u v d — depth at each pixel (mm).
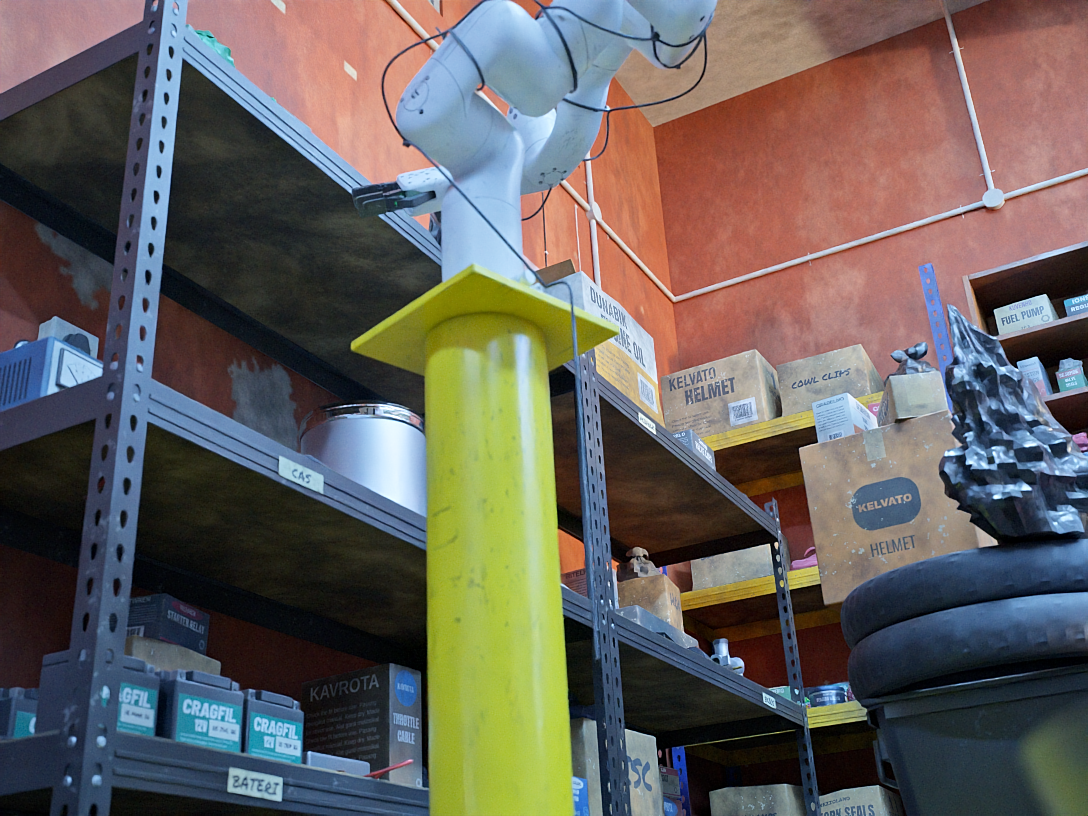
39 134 1821
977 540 1983
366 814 1563
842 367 3867
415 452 2173
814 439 3967
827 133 4668
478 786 1130
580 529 3435
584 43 1460
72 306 1976
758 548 3821
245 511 1791
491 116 1476
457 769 1145
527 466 1279
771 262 4583
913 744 1868
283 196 1992
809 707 3631
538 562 1239
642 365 2904
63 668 1348
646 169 4872
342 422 2138
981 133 4352
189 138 1848
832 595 2076
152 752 1279
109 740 1231
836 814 3425
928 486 2051
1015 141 4277
